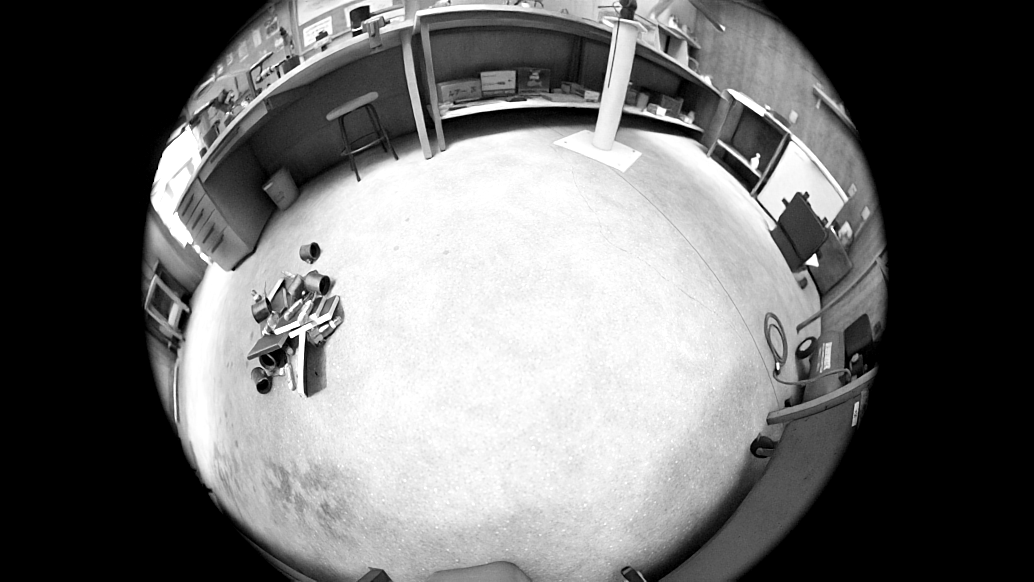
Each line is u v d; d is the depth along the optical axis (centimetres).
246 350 37.6
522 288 56.2
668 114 137.1
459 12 39.8
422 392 41.6
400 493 27.5
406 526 22.2
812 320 32.1
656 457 31.9
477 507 27.8
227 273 58.6
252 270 59.5
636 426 36.9
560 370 45.1
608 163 93.9
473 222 69.2
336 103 74.6
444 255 61.8
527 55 103.2
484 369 45.1
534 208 73.2
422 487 29.3
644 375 43.4
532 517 26.5
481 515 26.6
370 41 32.2
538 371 45.0
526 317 51.9
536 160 93.4
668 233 69.5
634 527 21.5
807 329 40.6
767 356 40.0
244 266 61.3
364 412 37.3
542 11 45.3
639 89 147.0
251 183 57.6
